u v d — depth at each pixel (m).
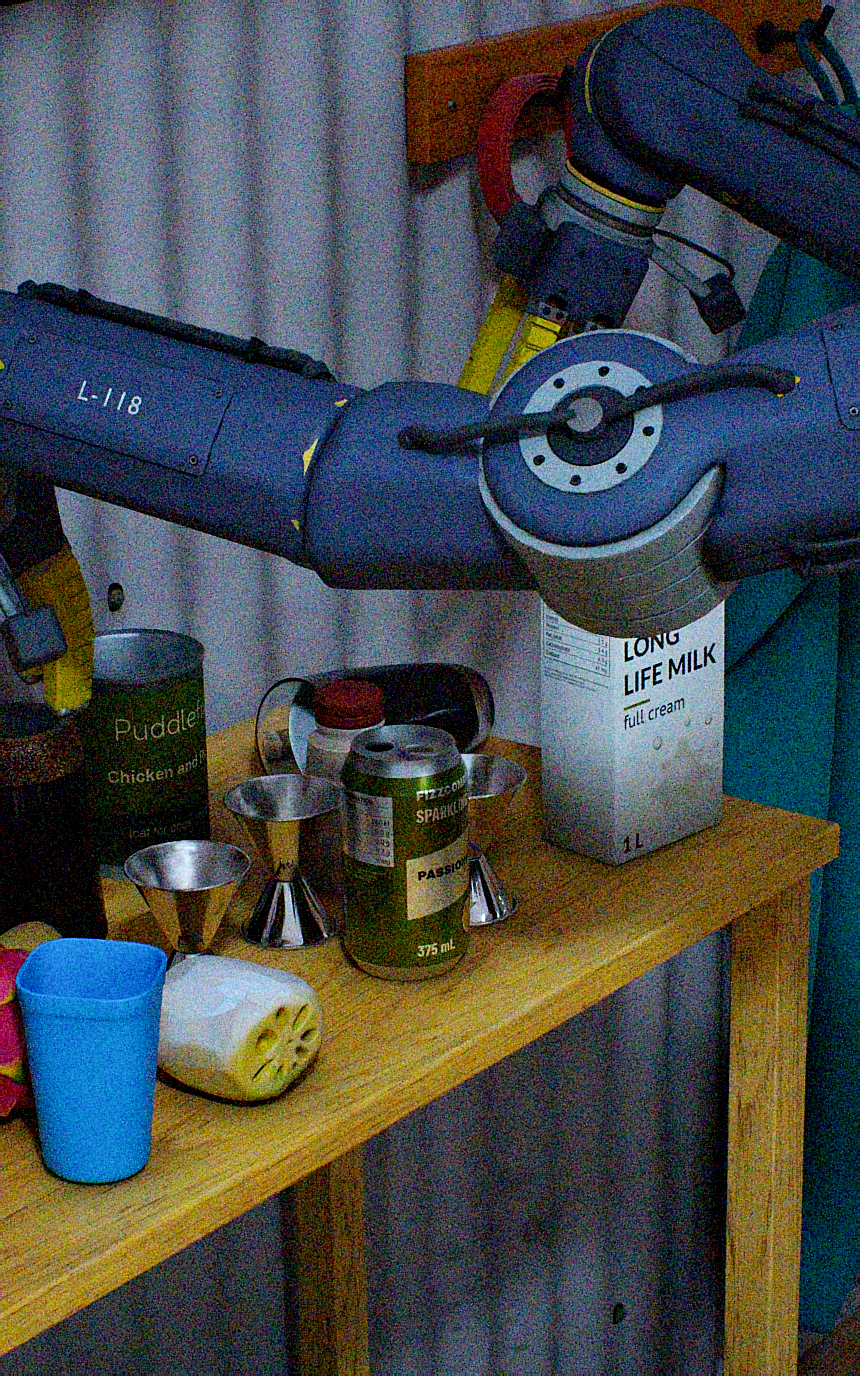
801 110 1.868
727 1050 2.759
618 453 1.332
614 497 1.327
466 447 1.368
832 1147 2.659
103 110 1.966
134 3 1.952
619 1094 2.638
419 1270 2.433
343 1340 2.283
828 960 2.608
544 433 1.345
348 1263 2.270
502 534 1.364
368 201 2.170
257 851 1.803
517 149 2.282
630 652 1.866
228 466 1.405
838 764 2.561
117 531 2.049
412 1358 2.454
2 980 1.568
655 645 1.880
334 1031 1.708
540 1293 2.574
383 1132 2.386
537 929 1.823
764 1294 2.031
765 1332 2.039
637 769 1.893
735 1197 2.024
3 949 1.580
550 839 1.933
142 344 1.448
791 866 1.921
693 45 1.895
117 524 2.047
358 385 2.206
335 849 1.865
